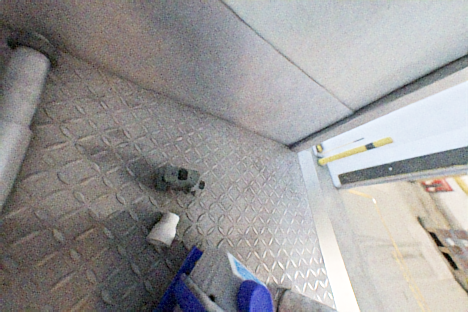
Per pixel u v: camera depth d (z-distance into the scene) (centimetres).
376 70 35.4
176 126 39.8
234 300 19.5
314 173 69.4
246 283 19.8
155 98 39.6
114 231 25.8
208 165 40.5
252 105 43.9
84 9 26.2
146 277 25.8
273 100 42.1
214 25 27.0
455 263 439.3
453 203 650.7
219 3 24.6
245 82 37.0
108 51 31.6
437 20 28.2
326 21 27.2
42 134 26.0
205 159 40.7
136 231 27.3
